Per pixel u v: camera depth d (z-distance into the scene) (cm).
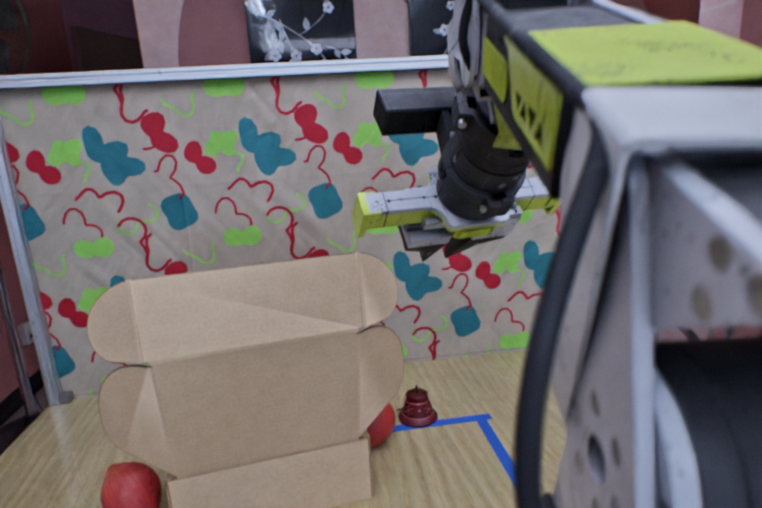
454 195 39.0
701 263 8.8
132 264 96.9
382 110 41.7
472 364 106.0
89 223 94.3
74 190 92.6
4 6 214.8
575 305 13.1
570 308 13.5
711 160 10.5
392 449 79.4
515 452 9.5
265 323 56.4
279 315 56.8
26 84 86.0
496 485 70.1
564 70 12.1
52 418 94.7
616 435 11.7
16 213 90.7
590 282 11.8
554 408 88.0
